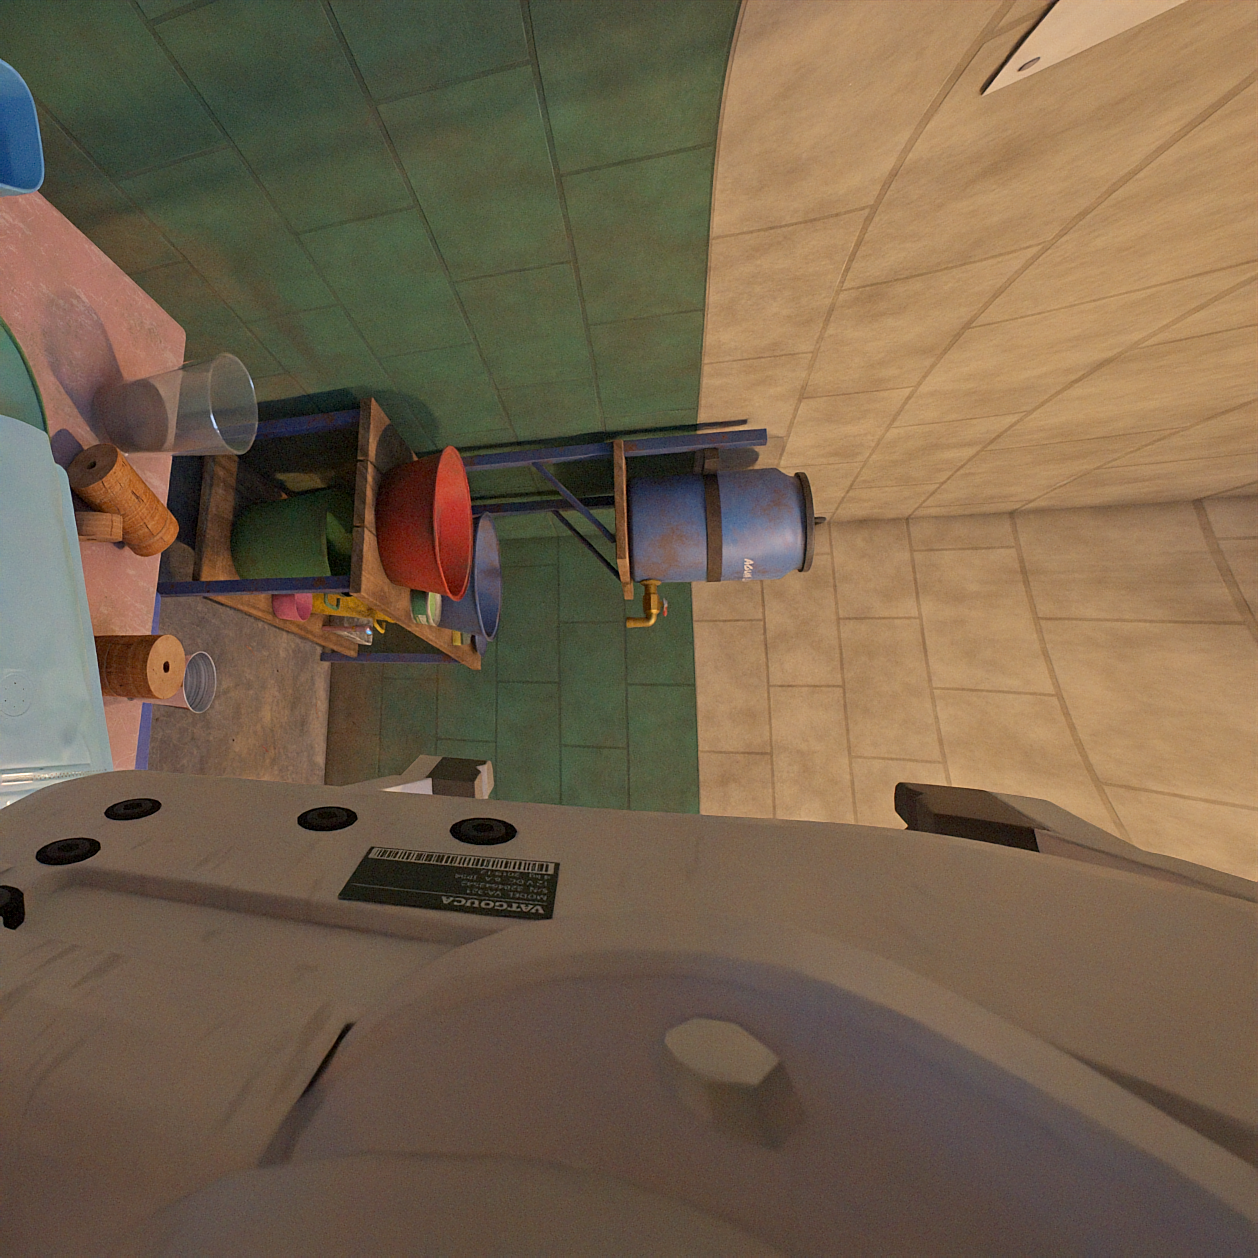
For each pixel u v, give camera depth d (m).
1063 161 1.037
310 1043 0.059
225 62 0.908
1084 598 2.047
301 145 1.033
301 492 2.371
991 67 0.911
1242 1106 0.060
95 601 0.571
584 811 0.103
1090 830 0.114
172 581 1.929
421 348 1.518
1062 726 2.000
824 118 0.935
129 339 0.621
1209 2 0.914
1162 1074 0.060
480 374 1.601
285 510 1.871
